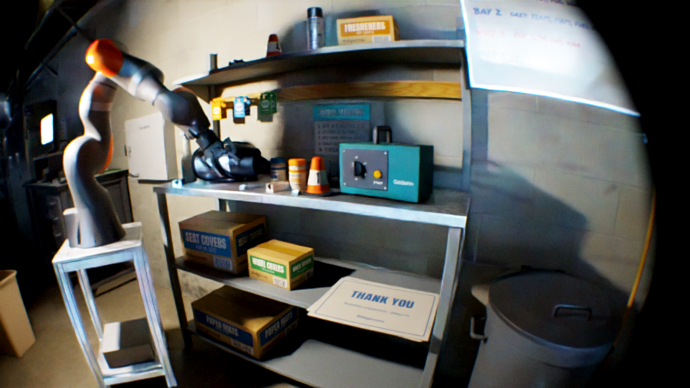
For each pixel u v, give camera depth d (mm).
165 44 1747
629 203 712
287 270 1236
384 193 950
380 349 1445
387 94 1148
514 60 845
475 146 1052
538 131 890
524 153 948
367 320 1013
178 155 1937
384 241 1375
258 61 1140
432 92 1050
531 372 588
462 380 1322
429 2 948
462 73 952
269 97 1337
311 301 1174
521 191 993
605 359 804
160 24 1726
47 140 2538
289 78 1387
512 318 646
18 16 4070
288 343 1542
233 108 1607
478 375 795
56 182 2094
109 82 1036
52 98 3053
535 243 1006
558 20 672
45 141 2575
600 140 739
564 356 513
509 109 933
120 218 2368
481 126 1015
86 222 1148
